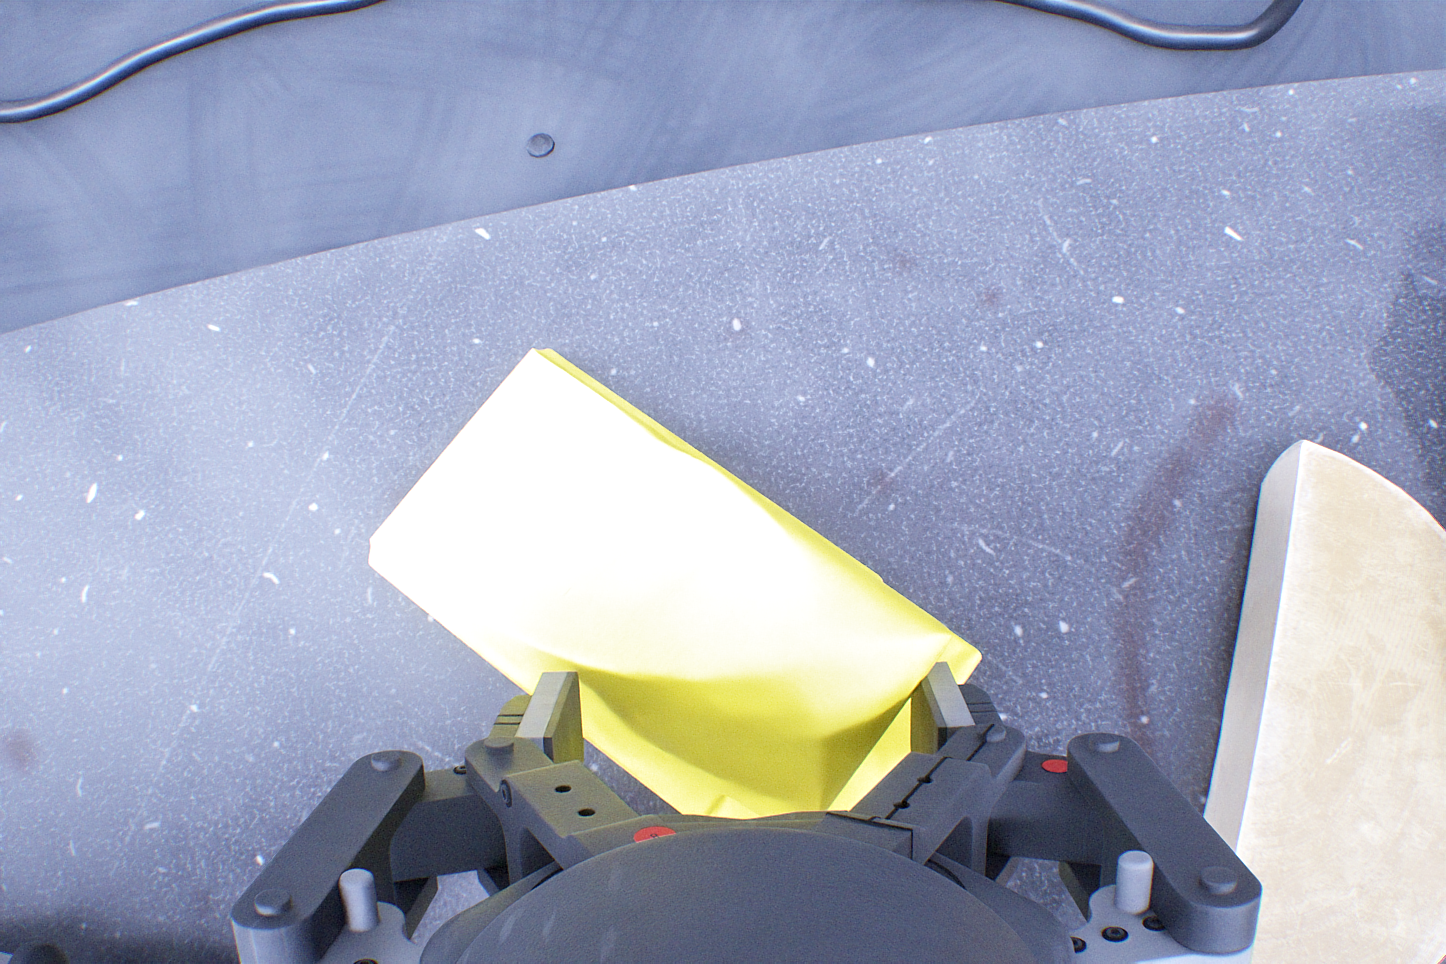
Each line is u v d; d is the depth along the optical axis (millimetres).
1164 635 292
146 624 315
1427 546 264
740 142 352
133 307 348
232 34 385
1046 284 326
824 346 325
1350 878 243
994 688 292
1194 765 281
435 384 331
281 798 296
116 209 365
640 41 368
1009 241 331
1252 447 306
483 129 361
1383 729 251
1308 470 272
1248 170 333
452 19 377
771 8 368
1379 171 330
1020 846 205
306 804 295
